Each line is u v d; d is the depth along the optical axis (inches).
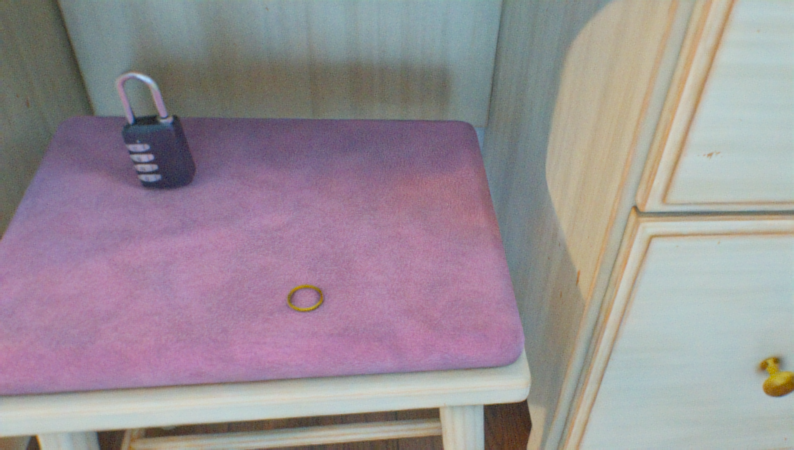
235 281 18.29
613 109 18.07
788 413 25.47
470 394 18.79
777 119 16.04
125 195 20.14
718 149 16.37
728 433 25.78
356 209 20.89
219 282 18.20
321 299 18.03
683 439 25.55
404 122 24.49
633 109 16.76
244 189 20.94
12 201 24.18
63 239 18.63
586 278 20.63
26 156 25.29
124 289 17.66
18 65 24.88
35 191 19.86
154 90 18.40
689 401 23.81
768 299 20.62
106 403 16.92
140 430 27.46
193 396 17.33
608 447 25.07
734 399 24.20
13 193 24.26
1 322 16.51
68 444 19.04
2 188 23.53
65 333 16.51
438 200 21.64
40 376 16.10
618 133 17.77
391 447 35.34
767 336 21.91
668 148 16.27
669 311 20.26
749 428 25.78
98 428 17.27
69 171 20.59
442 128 24.49
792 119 16.11
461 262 19.80
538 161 25.77
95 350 16.34
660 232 18.09
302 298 18.15
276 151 22.44
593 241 19.92
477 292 19.04
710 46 14.54
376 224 20.52
